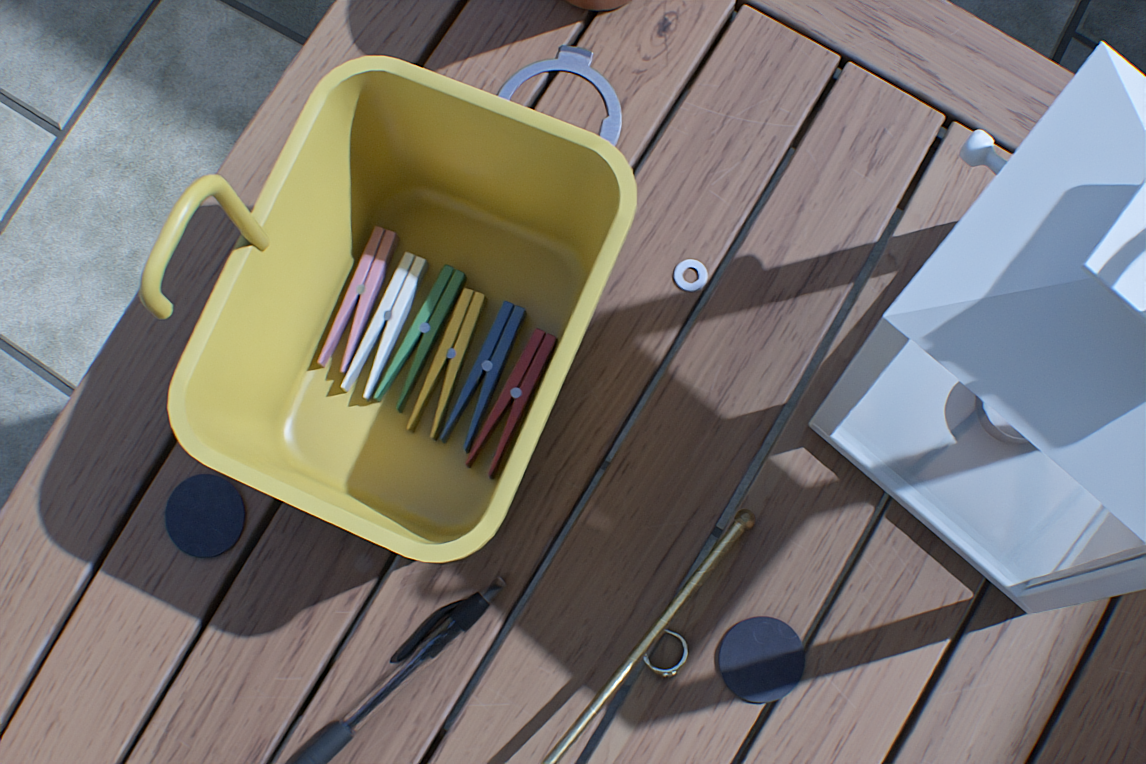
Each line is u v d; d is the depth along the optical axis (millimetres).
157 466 681
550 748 642
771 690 643
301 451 669
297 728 646
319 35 721
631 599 656
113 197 1485
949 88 709
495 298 684
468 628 647
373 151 655
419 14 723
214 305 576
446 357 668
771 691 643
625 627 653
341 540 665
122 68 1519
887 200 696
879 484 661
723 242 693
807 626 652
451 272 677
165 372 683
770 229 694
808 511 664
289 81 716
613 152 587
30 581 662
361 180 662
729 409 675
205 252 696
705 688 647
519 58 716
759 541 661
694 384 678
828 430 650
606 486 668
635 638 652
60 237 1476
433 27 721
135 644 655
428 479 666
